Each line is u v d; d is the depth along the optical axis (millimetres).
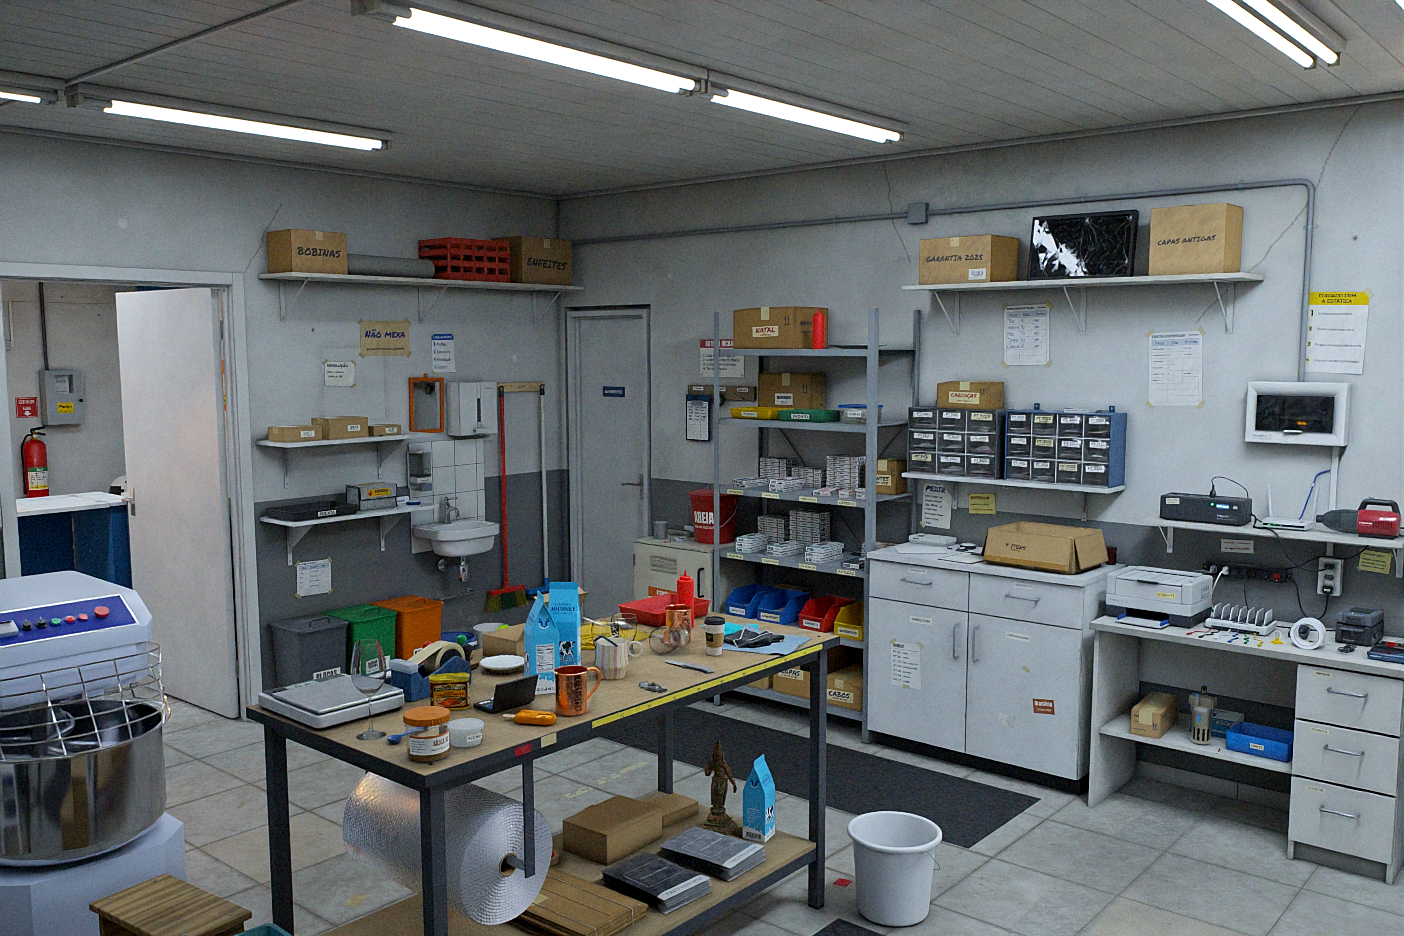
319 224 5807
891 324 5571
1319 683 4041
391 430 5958
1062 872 4070
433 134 4929
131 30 3298
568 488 7151
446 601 6571
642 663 3415
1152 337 4784
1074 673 4665
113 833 3467
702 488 6432
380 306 6107
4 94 3830
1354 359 4316
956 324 5347
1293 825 4137
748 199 6055
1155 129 4706
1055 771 4755
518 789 4845
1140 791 4806
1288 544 4519
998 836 4369
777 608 5899
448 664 3137
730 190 6126
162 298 5819
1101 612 4778
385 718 2916
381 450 6146
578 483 7115
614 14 3151
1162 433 4793
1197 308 4661
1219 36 3392
